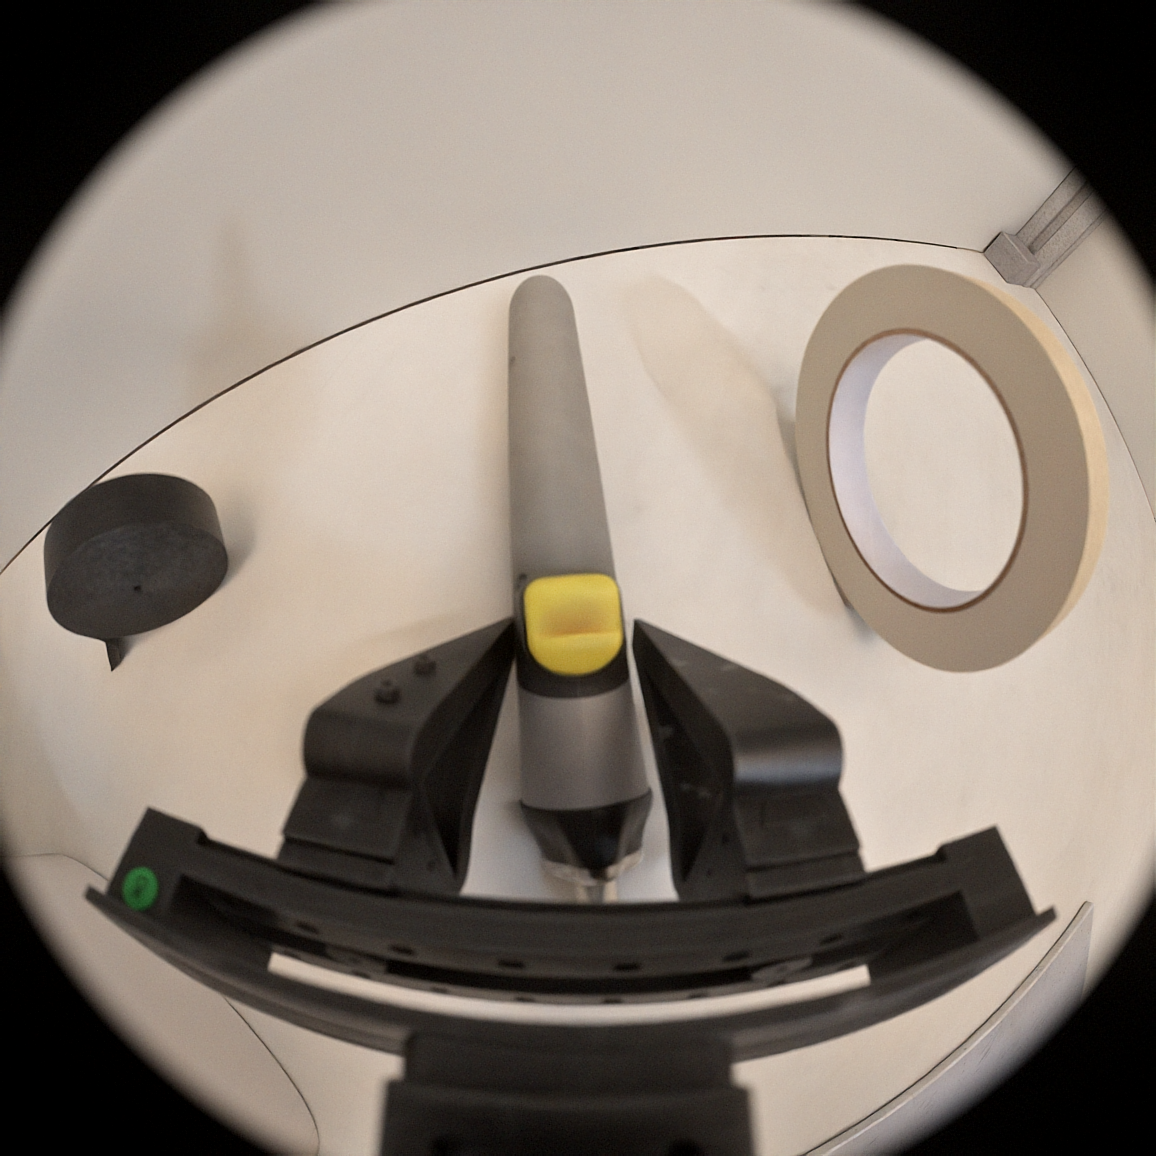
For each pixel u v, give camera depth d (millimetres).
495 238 164
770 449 179
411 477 163
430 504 162
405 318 178
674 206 176
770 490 175
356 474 162
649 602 161
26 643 128
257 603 148
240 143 72
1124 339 191
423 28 63
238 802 133
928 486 185
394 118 92
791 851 61
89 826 117
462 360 175
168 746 133
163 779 129
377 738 69
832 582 169
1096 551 68
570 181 147
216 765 134
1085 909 139
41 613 133
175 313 114
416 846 70
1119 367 212
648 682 127
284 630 148
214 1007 99
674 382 181
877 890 54
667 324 188
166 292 103
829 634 165
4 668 121
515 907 59
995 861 53
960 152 142
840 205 193
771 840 63
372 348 173
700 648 115
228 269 113
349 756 68
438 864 81
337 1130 96
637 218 178
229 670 142
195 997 95
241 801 133
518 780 146
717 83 108
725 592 164
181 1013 81
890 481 182
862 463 155
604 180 151
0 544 119
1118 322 189
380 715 74
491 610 156
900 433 189
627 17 75
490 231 159
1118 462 227
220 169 76
